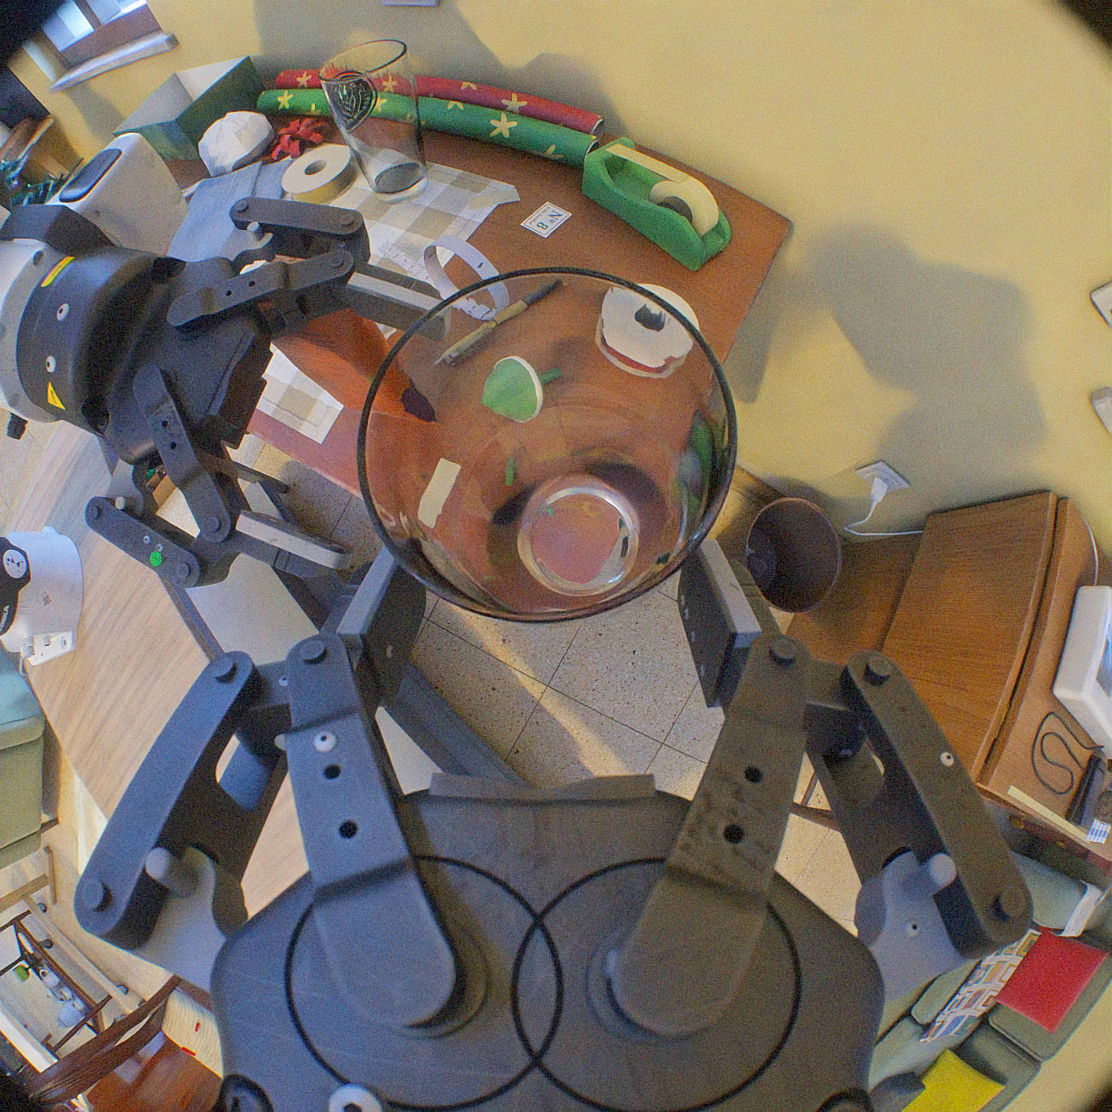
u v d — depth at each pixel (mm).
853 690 70
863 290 424
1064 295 226
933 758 55
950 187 232
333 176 324
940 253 306
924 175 240
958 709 484
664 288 336
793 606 939
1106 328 208
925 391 500
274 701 72
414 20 265
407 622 108
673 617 1141
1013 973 696
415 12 252
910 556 791
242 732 72
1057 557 416
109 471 404
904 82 166
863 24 136
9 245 59
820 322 519
